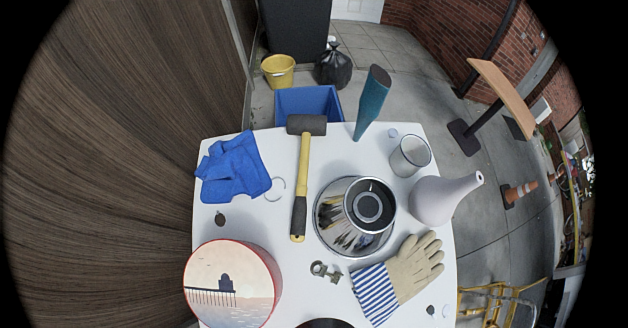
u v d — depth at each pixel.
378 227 0.395
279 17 1.048
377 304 0.322
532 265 0.762
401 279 0.333
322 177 0.438
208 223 0.419
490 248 0.960
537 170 1.099
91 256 0.169
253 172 0.437
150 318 0.270
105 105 0.204
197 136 0.624
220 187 0.431
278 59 1.346
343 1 1.678
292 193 0.430
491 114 0.852
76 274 0.122
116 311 0.184
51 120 0.075
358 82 1.495
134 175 0.316
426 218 0.320
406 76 1.532
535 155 1.174
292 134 0.454
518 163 1.162
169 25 0.331
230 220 0.419
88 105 0.157
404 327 0.316
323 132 0.433
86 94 0.144
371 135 0.467
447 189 0.271
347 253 0.366
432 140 1.279
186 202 0.536
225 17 0.767
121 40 0.179
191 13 0.421
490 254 0.944
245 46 1.292
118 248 0.243
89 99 0.155
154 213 0.378
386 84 0.246
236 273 0.292
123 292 0.223
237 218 0.419
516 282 0.778
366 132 0.470
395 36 1.853
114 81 0.210
